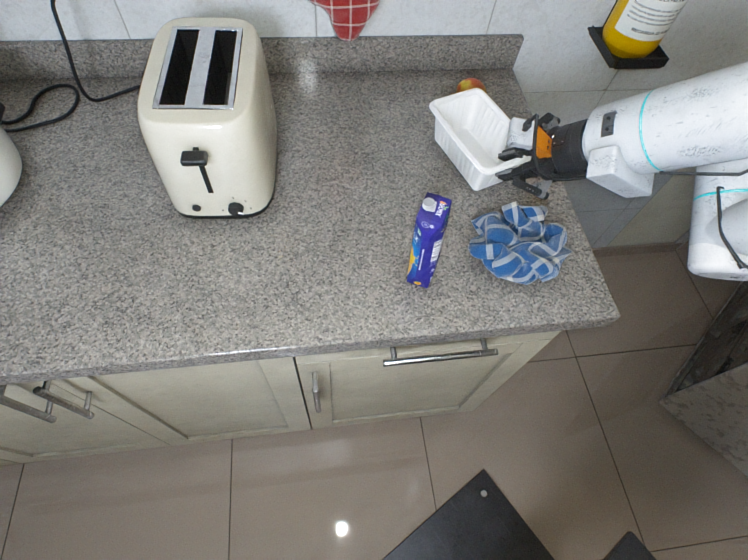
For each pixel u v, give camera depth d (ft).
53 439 3.568
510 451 4.734
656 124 1.647
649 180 1.897
